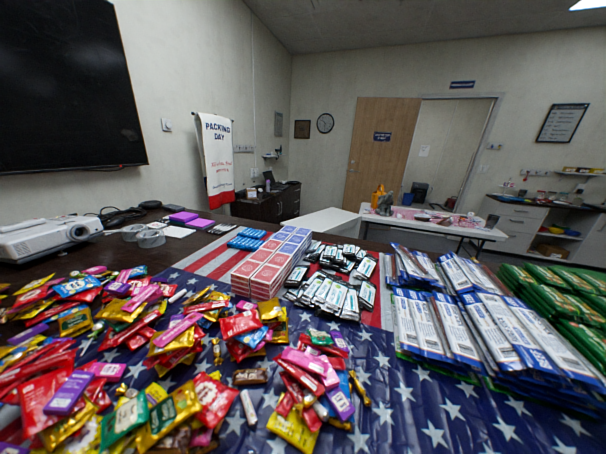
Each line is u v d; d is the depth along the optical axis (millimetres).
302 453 329
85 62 1058
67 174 1125
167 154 1648
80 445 317
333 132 3553
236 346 459
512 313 508
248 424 360
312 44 2985
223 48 1998
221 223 1232
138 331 492
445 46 2725
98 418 347
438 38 2671
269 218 2663
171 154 1680
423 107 5202
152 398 333
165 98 1555
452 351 447
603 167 2617
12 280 682
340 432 355
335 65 3211
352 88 3239
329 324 569
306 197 4139
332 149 3654
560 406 404
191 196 1946
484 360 467
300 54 3320
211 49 1868
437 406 397
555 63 2459
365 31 2588
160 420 290
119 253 868
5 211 952
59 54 971
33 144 945
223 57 2017
